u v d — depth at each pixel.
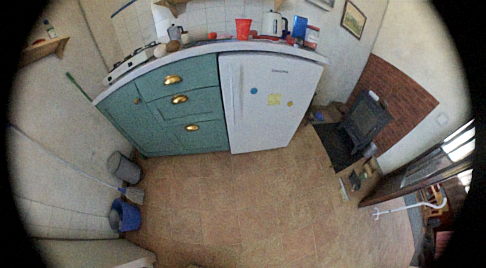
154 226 0.560
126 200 0.638
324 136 1.143
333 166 0.885
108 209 0.363
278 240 0.556
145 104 0.449
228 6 0.420
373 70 0.566
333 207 0.638
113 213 0.355
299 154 1.018
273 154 1.031
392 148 0.470
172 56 0.295
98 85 0.375
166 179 0.865
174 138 0.726
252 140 0.857
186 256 0.443
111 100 0.328
